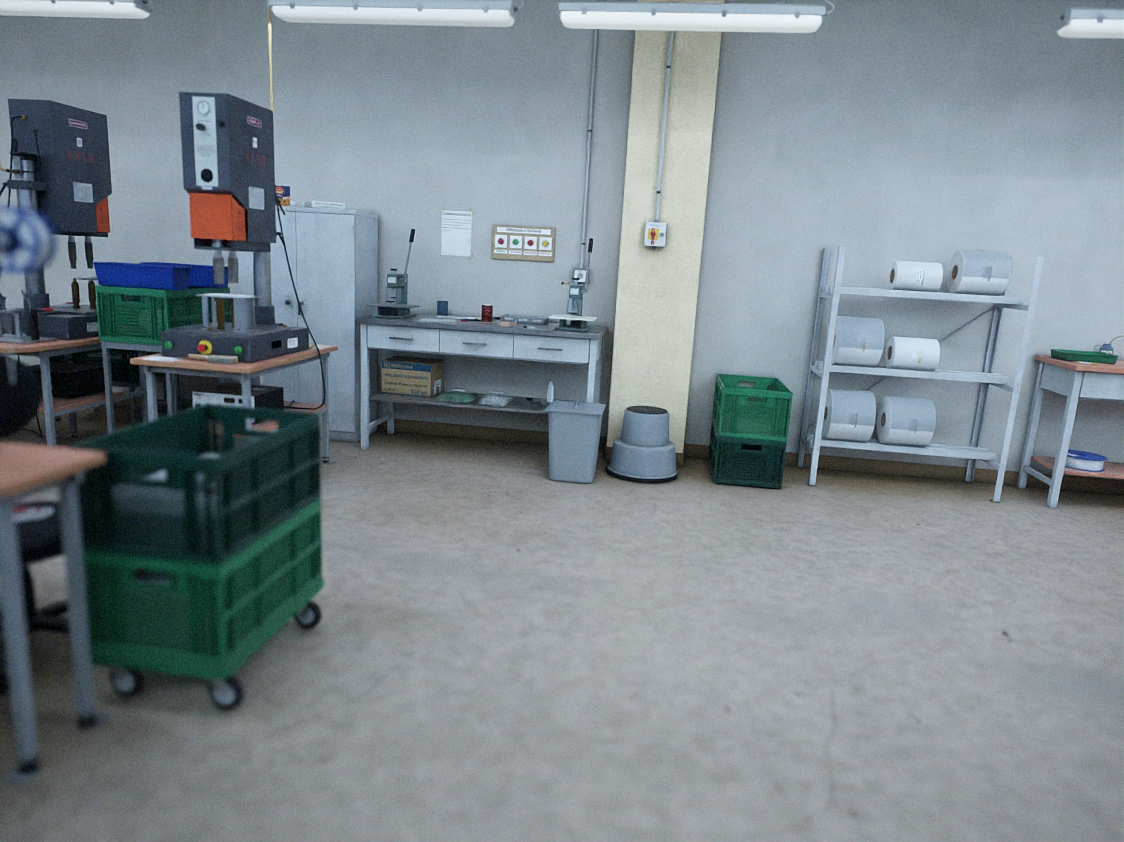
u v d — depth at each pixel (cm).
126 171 538.8
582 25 385.2
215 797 181.0
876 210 478.4
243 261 496.6
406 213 518.2
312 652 247.2
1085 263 468.7
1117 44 443.6
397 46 497.3
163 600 207.6
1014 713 235.3
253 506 215.8
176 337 374.1
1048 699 244.4
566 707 224.9
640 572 325.4
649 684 239.6
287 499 237.2
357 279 493.6
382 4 389.7
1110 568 361.5
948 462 503.2
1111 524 428.8
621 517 393.7
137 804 177.5
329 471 444.7
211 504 198.2
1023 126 458.3
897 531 396.4
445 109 501.2
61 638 247.4
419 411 545.3
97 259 555.0
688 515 402.8
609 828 178.1
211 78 517.7
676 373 487.5
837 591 317.6
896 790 197.0
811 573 334.9
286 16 399.8
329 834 171.6
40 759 190.7
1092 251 466.8
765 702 233.4
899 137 468.4
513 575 315.1
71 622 197.6
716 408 493.1
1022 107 456.4
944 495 467.2
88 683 202.4
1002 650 275.0
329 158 517.8
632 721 219.9
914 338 465.9
